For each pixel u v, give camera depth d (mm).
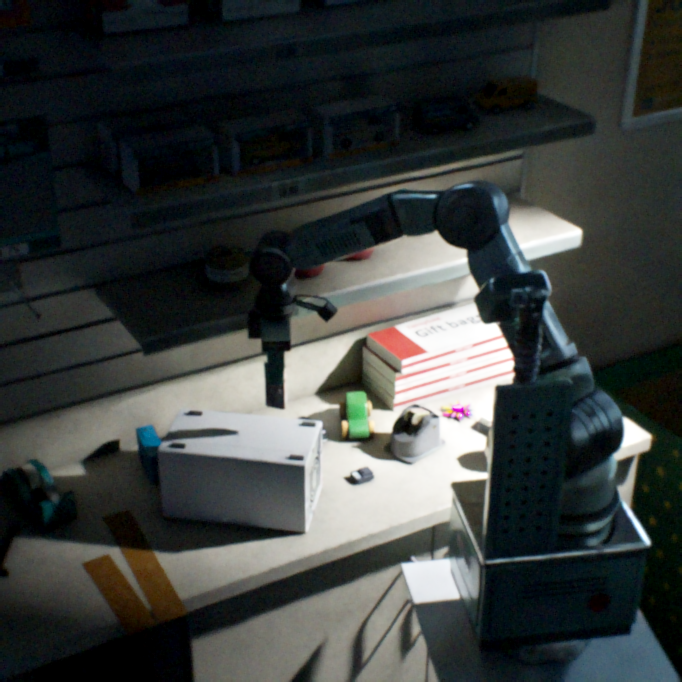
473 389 2524
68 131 1998
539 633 1895
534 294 1601
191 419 2151
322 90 2200
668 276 2915
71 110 1985
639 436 2373
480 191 1779
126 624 1903
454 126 2205
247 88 2124
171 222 2164
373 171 2058
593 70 2520
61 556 2048
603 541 1843
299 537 2092
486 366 2516
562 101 2515
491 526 1770
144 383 2299
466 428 2394
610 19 2483
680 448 2649
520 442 1708
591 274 2782
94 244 2121
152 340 1987
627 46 2537
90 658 2343
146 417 2322
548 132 2212
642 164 2709
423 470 2268
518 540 1795
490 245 1798
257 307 1973
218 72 2084
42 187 1886
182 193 1921
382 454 2314
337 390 2518
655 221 2810
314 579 2123
